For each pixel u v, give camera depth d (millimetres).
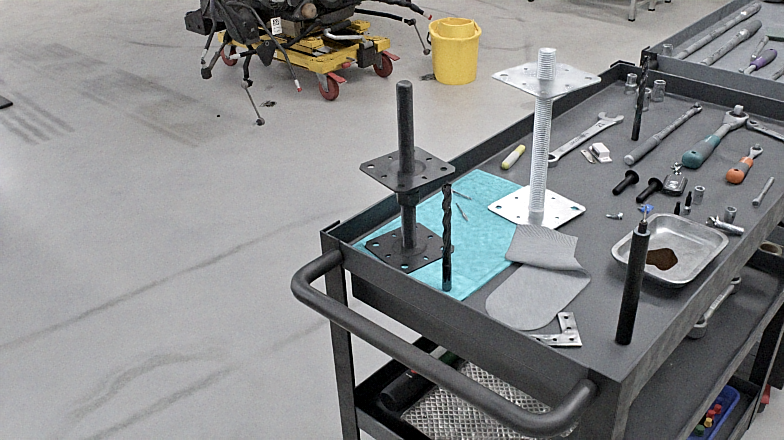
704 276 956
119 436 1883
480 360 956
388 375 1260
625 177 1188
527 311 907
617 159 1242
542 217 1080
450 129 3377
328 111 3611
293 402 1964
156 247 2636
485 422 1160
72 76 4211
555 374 807
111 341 2205
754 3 2057
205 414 1939
